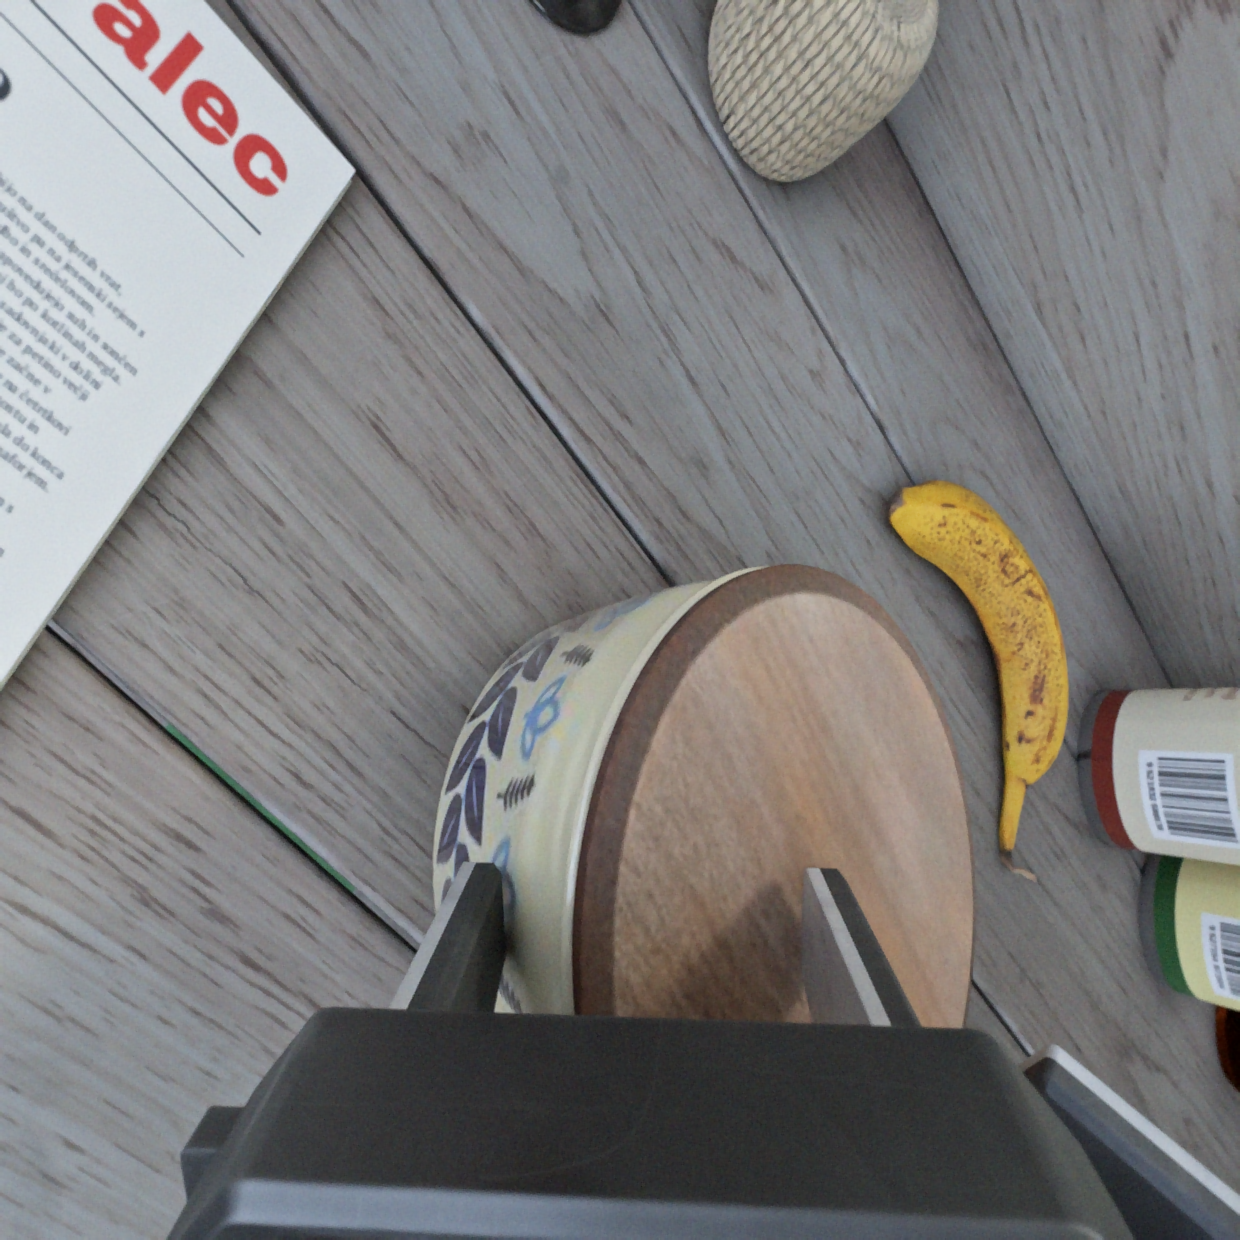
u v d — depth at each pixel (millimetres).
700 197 296
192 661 188
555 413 252
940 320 379
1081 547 440
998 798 375
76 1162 168
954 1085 82
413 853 215
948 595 365
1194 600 437
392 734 214
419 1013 94
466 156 241
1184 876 431
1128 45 294
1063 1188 72
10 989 164
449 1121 80
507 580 237
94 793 175
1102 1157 155
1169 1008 455
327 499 209
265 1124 80
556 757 160
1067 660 422
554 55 263
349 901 205
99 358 178
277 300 206
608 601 257
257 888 192
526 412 246
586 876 134
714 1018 143
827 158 297
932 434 368
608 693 162
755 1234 70
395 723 215
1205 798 365
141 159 186
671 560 274
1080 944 406
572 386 256
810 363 323
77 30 181
